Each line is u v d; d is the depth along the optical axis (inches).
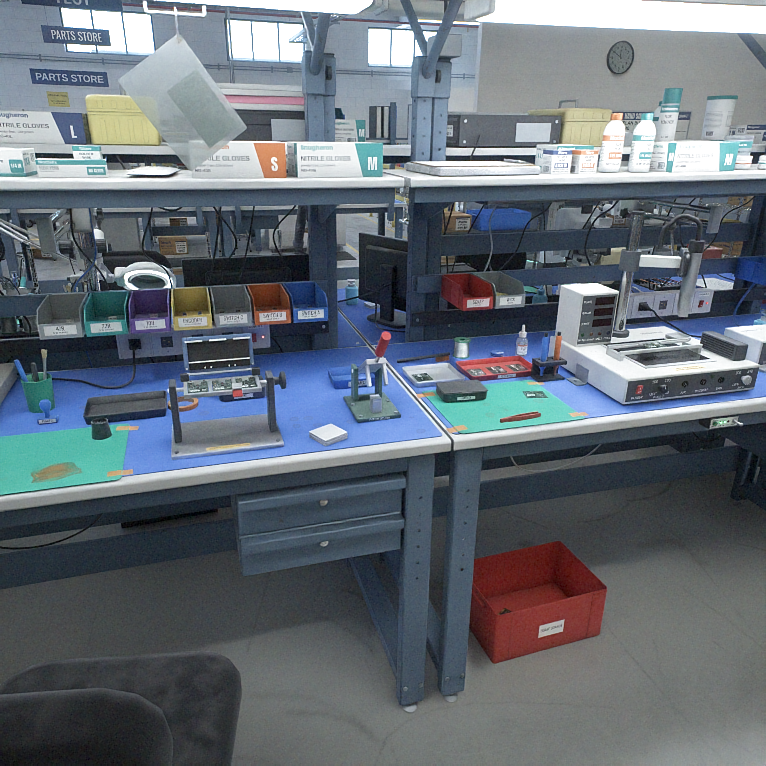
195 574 98.40
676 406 70.21
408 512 65.36
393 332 99.46
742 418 74.00
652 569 100.99
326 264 83.01
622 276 80.02
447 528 69.00
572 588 92.54
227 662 52.50
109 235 317.92
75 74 548.17
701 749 72.40
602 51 302.03
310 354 84.69
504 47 288.66
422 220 84.49
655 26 65.68
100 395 71.15
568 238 94.85
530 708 76.72
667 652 85.27
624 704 77.56
